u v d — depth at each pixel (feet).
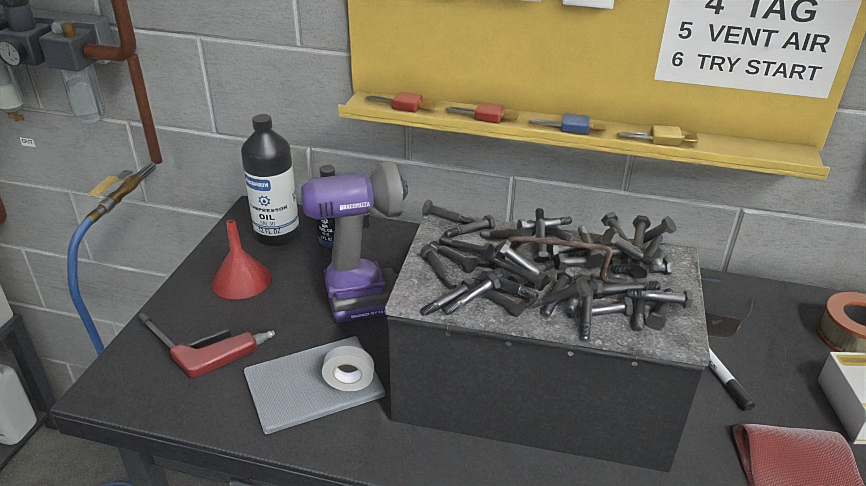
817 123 3.781
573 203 4.468
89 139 5.167
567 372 2.976
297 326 3.911
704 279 4.205
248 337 3.728
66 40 4.304
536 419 3.175
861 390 3.322
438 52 4.088
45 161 5.400
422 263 3.216
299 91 4.508
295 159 4.810
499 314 2.948
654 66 3.827
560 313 2.958
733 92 3.800
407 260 3.238
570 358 2.929
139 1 4.435
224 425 3.361
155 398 3.488
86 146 5.212
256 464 3.243
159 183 5.240
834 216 4.091
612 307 2.925
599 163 4.269
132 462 3.759
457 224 3.467
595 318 2.936
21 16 4.359
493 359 3.025
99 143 5.165
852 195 3.995
